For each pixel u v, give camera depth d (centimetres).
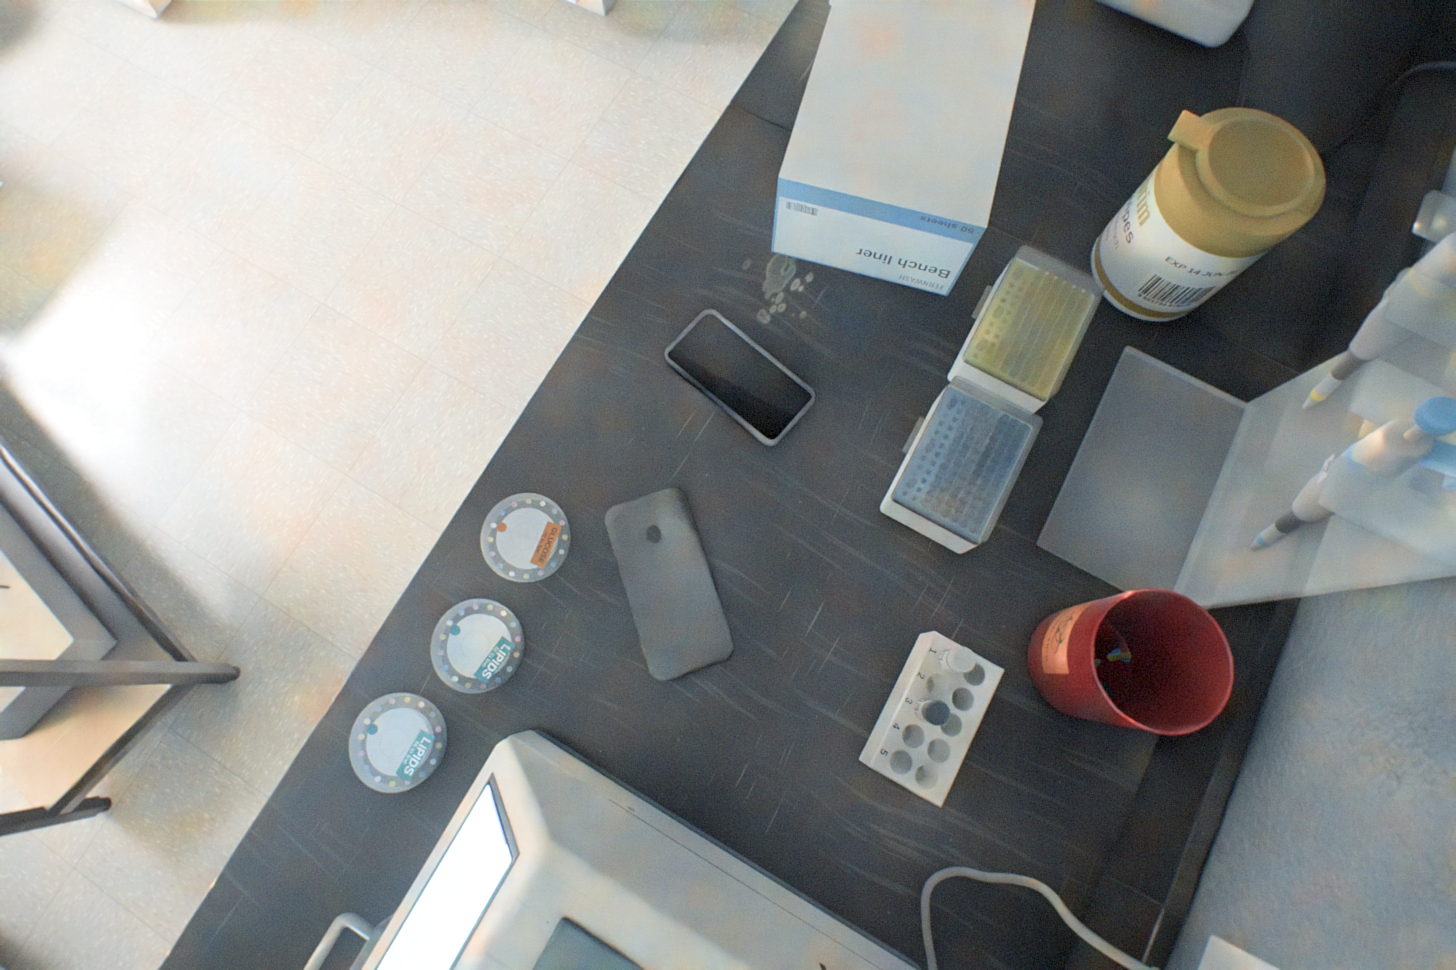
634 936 37.0
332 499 162.5
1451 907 35.0
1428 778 39.8
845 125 65.3
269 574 158.4
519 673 65.1
